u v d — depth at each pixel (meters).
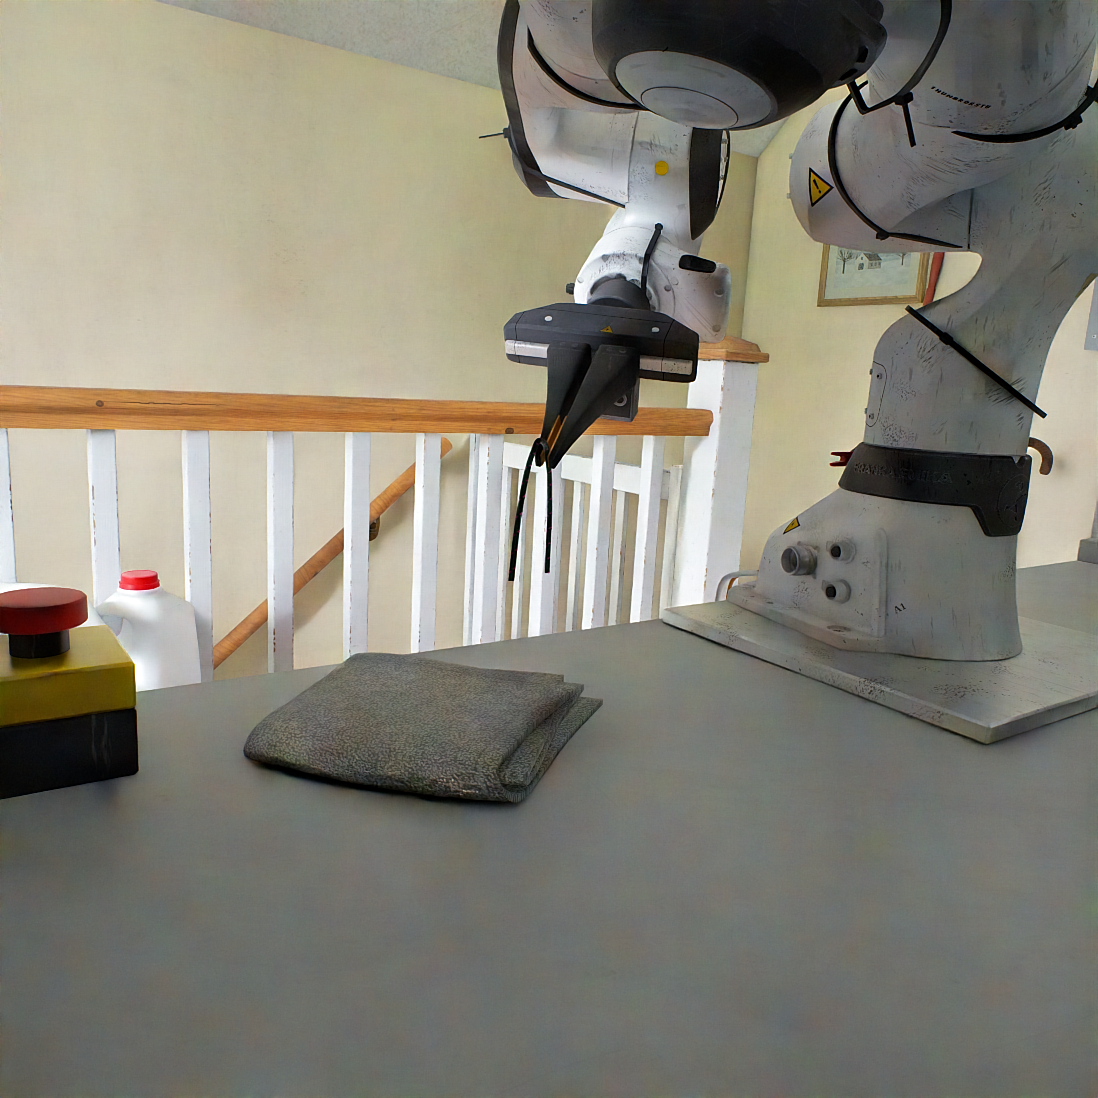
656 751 0.469
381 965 0.290
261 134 2.092
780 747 0.483
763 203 2.947
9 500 1.058
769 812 0.409
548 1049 0.257
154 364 2.056
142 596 1.047
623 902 0.332
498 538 1.449
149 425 1.120
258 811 0.384
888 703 0.551
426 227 2.359
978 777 0.459
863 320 2.660
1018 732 0.518
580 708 0.513
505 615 2.731
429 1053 0.253
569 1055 0.255
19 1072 0.239
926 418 0.610
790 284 2.876
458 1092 0.240
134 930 0.300
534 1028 0.265
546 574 1.516
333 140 2.185
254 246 2.129
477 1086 0.243
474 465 2.494
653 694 0.555
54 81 1.851
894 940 0.318
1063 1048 0.269
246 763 0.429
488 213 2.451
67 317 1.942
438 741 0.417
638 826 0.389
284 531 1.249
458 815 0.390
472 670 0.515
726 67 0.351
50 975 0.277
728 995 0.284
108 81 1.904
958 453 0.608
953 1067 0.259
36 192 1.869
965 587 0.616
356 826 0.376
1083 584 0.969
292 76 2.106
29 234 1.876
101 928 0.300
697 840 0.380
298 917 0.312
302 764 0.412
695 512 1.697
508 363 2.573
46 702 0.384
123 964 0.283
